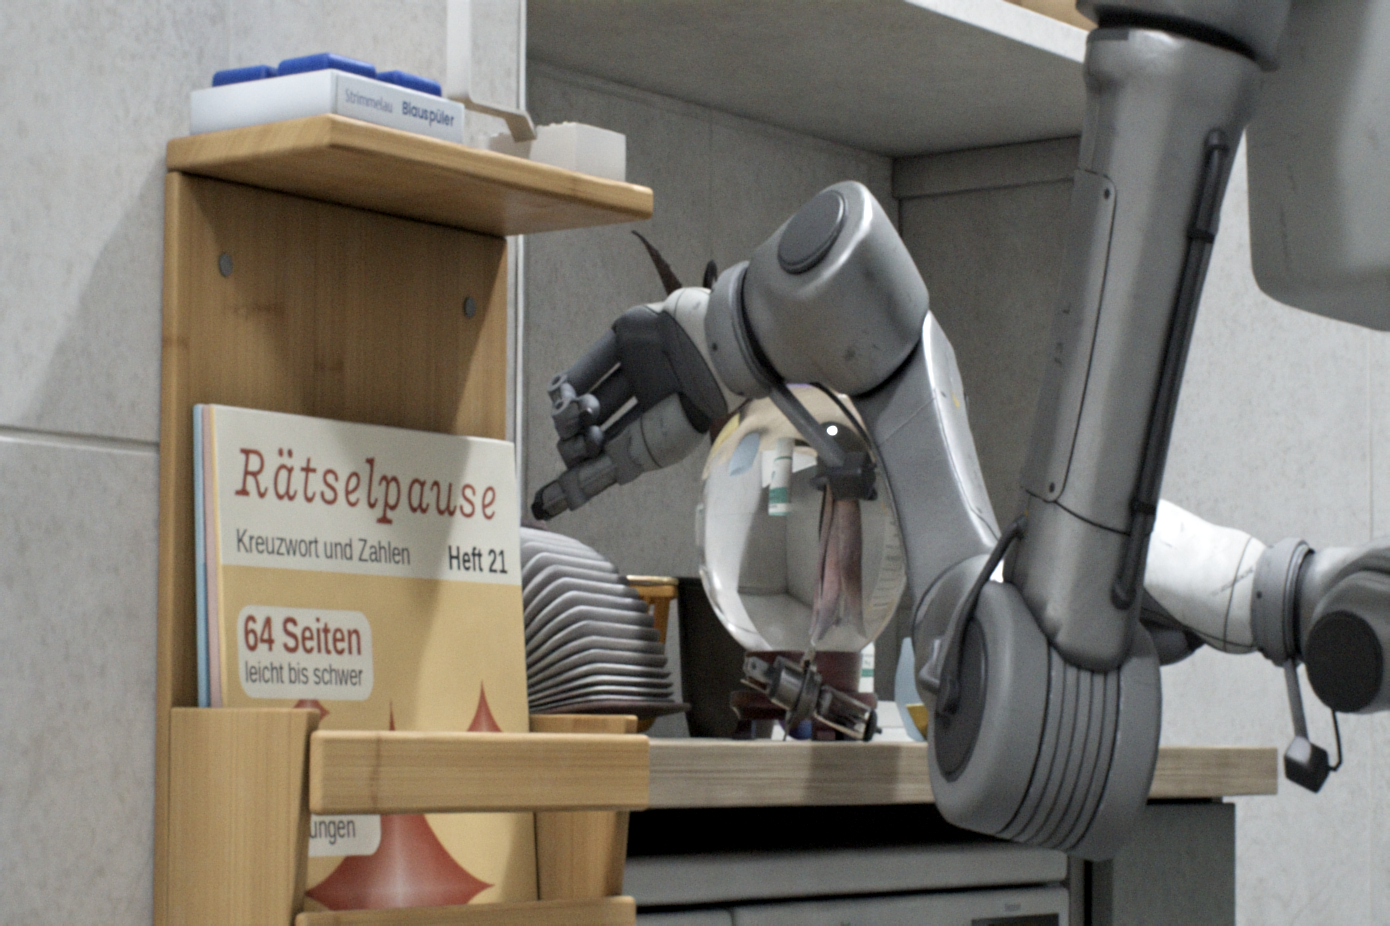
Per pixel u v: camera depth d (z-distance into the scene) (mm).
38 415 1330
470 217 1501
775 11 2419
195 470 1383
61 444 1340
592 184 1464
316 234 1451
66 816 1336
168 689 1372
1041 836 1590
